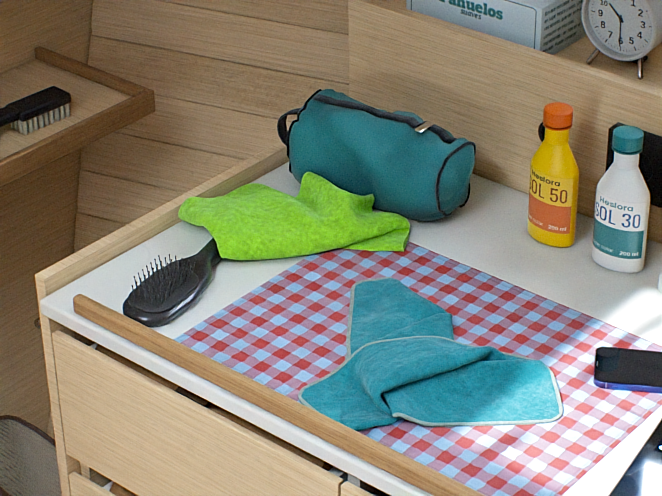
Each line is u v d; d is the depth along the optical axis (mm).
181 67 2530
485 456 1630
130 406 1866
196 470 1833
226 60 2500
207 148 2559
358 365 1730
